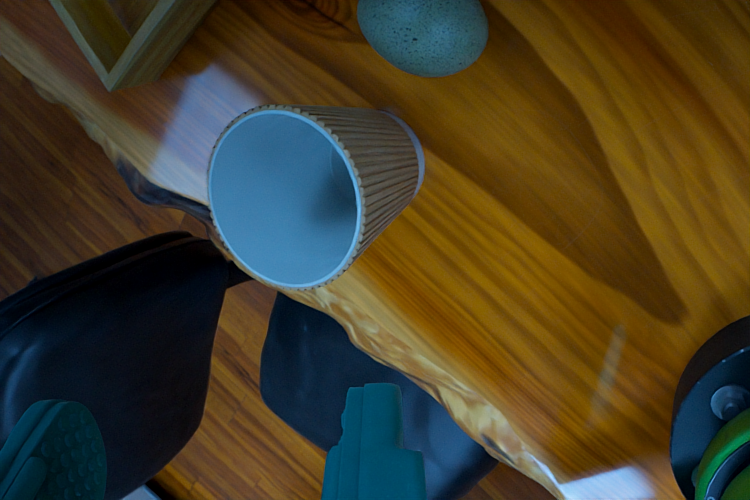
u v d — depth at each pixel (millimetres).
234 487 1997
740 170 274
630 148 287
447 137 315
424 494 89
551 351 397
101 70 283
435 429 893
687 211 301
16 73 1072
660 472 434
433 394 484
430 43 233
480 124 304
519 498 1570
